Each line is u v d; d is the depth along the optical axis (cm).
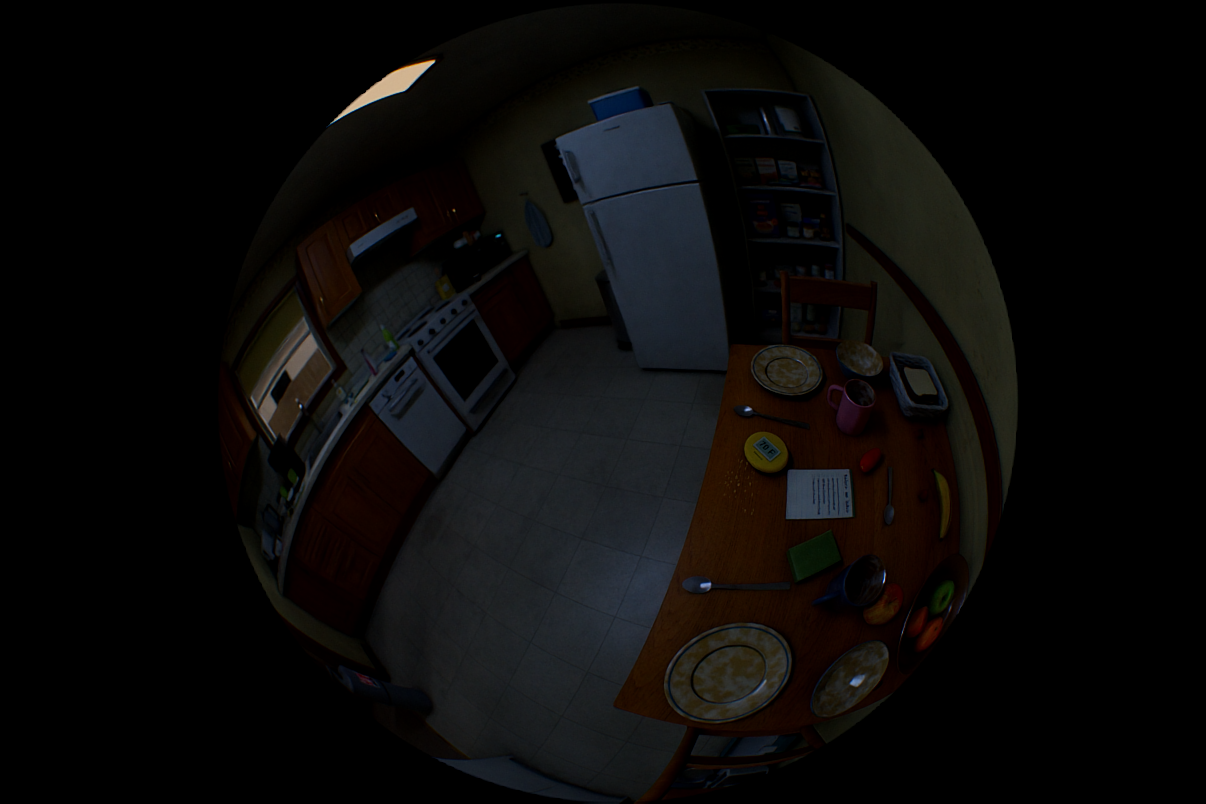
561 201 188.5
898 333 65.2
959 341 25.8
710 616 35.6
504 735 48.4
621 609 100.0
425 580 126.8
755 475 51.4
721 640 31.0
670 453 150.8
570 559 123.3
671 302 154.6
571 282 247.8
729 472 53.9
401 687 51.6
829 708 10.1
